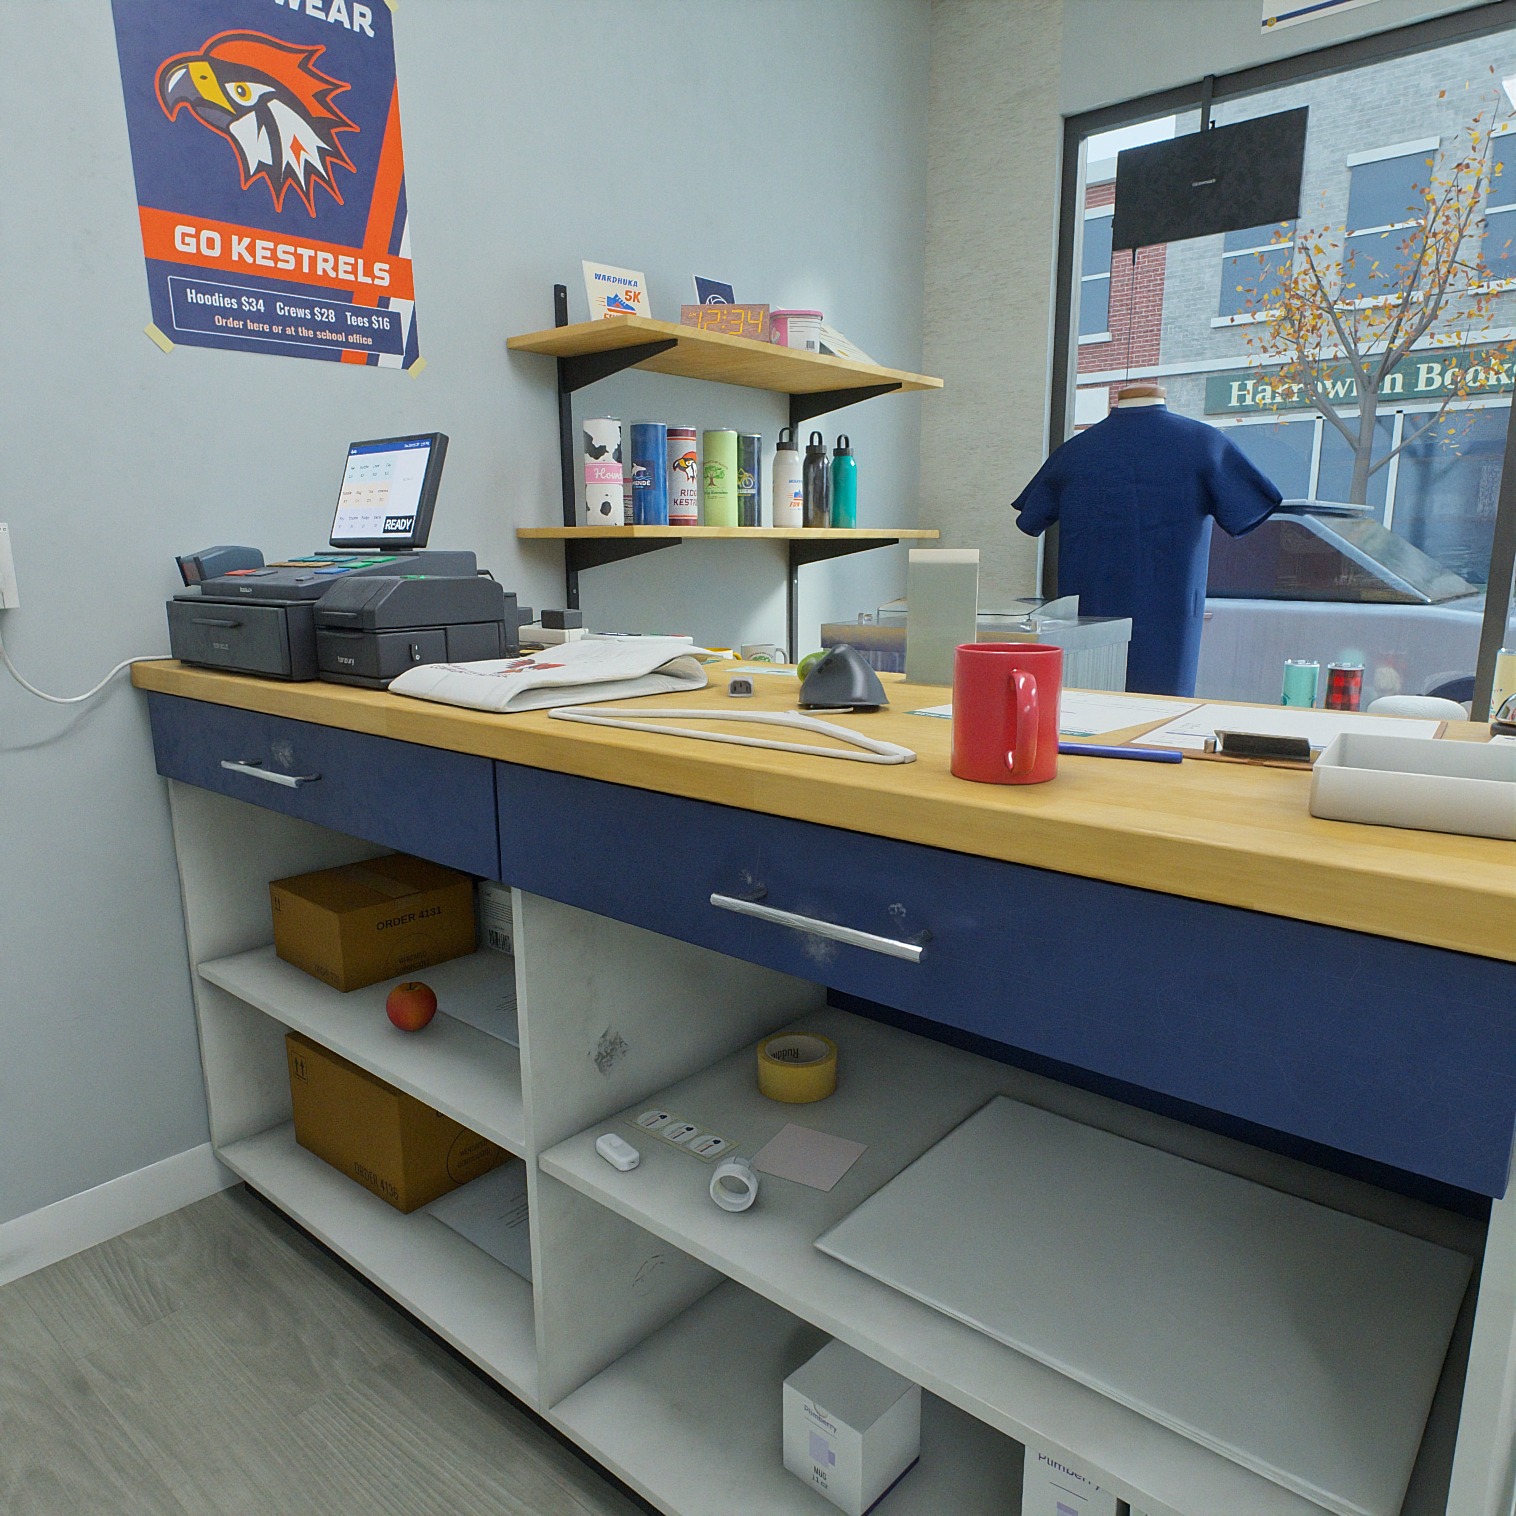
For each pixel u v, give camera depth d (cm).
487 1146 178.9
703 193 248.0
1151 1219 109.5
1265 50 252.0
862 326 298.4
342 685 140.2
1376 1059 62.0
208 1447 137.2
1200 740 96.2
